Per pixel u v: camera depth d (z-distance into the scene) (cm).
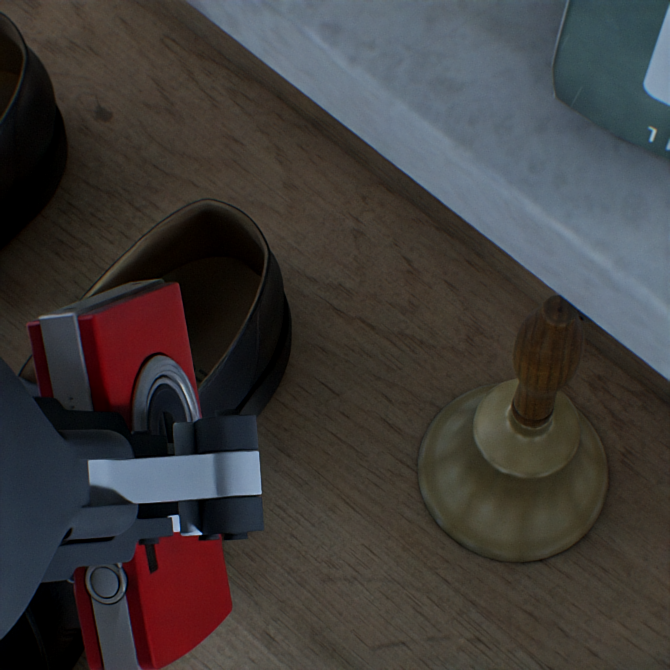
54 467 37.1
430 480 82.5
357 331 85.9
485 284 86.9
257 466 39.9
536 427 76.8
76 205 88.0
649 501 83.2
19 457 35.9
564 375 71.2
